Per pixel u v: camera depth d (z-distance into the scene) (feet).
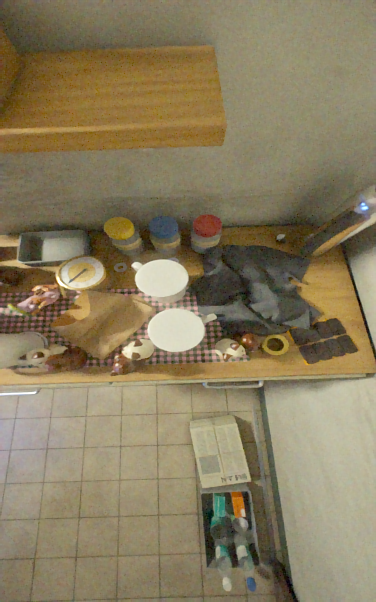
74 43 0.579
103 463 3.509
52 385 1.329
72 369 1.243
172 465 3.490
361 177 1.136
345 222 1.077
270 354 1.334
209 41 0.584
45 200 1.240
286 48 0.604
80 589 3.070
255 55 0.617
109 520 3.294
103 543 3.215
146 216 1.444
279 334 1.368
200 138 0.525
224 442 3.300
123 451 3.555
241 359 1.323
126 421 3.682
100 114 0.508
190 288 1.428
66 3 0.509
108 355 1.303
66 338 1.279
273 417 3.160
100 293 1.317
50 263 1.474
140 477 3.448
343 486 1.734
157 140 0.527
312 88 0.707
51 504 3.360
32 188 1.137
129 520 3.291
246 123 0.819
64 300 1.446
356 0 0.520
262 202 1.329
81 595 3.052
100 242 1.576
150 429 3.643
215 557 3.014
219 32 0.567
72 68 0.558
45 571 3.131
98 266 1.330
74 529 3.267
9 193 1.170
